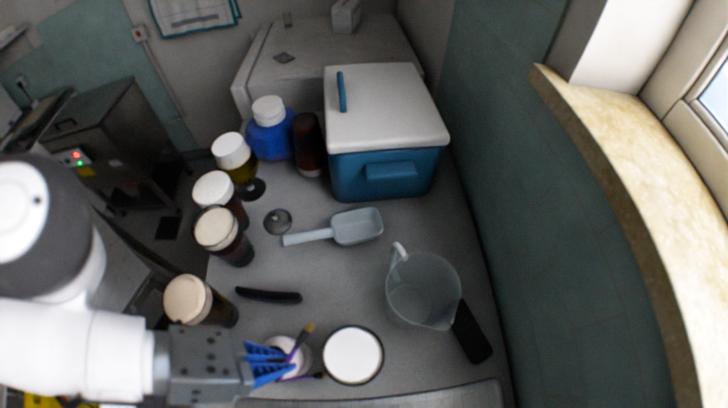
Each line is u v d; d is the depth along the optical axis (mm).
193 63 1333
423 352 455
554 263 333
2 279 75
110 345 149
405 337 473
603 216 242
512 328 437
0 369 78
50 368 108
